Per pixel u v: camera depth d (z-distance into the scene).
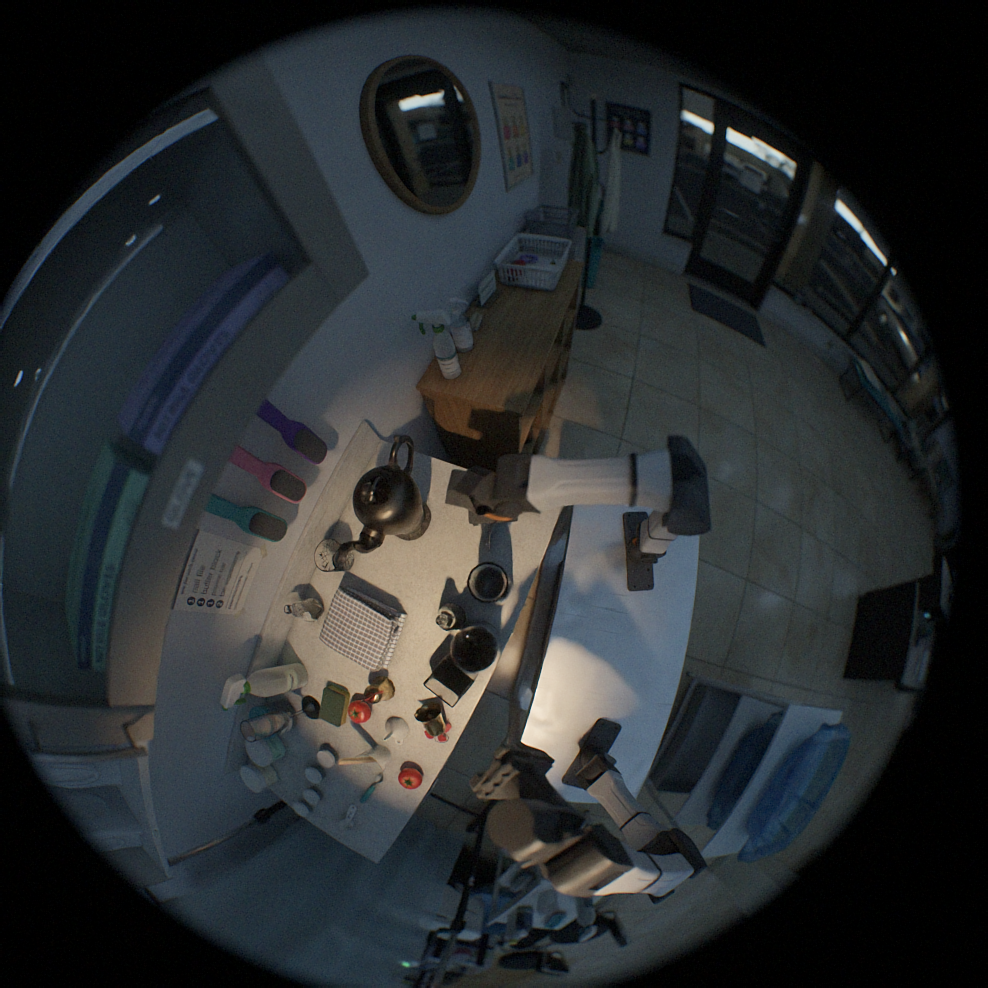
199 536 0.411
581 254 1.228
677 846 0.160
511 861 0.948
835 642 0.844
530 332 0.880
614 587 0.655
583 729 0.561
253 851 0.592
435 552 0.709
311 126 0.180
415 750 0.566
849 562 0.963
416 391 0.936
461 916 0.344
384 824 0.497
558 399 1.797
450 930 0.269
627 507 0.706
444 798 1.184
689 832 0.742
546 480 0.371
